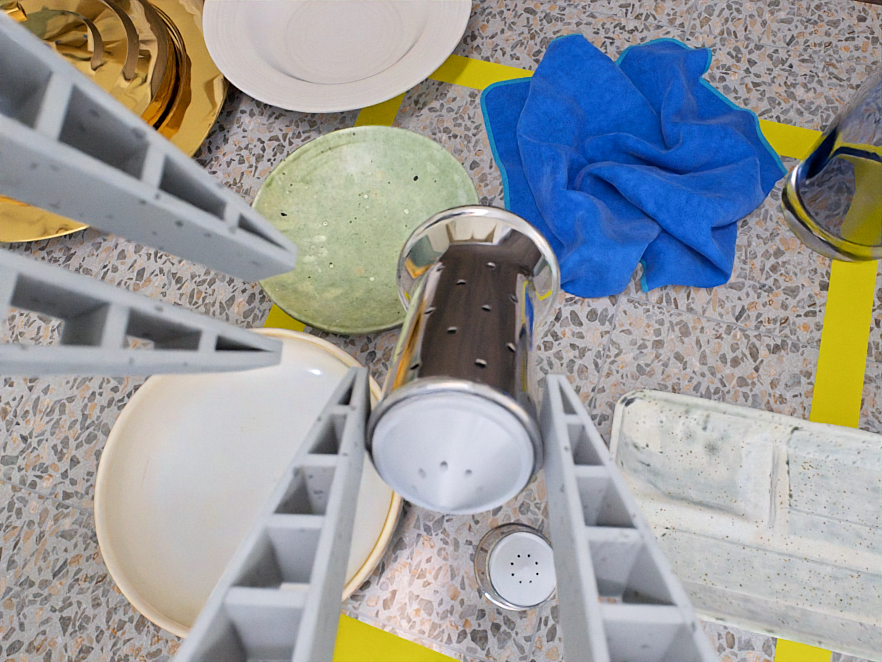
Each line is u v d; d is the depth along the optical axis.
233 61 0.515
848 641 0.360
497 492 0.135
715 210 0.436
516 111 0.528
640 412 0.421
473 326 0.148
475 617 0.397
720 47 0.541
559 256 0.474
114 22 0.521
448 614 0.398
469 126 0.528
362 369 0.142
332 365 0.434
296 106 0.491
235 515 0.420
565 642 0.110
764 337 0.449
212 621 0.093
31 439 0.456
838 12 0.547
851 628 0.371
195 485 0.429
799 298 0.457
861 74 0.522
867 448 0.400
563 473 0.118
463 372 0.132
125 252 0.506
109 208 0.096
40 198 0.094
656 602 0.104
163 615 0.359
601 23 0.559
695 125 0.469
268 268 0.115
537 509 0.417
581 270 0.446
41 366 0.081
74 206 0.096
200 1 0.558
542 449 0.136
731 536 0.396
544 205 0.468
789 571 0.387
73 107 0.090
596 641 0.092
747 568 0.389
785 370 0.439
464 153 0.519
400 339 0.160
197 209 0.099
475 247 0.183
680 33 0.549
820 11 0.548
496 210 0.190
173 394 0.431
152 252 0.504
